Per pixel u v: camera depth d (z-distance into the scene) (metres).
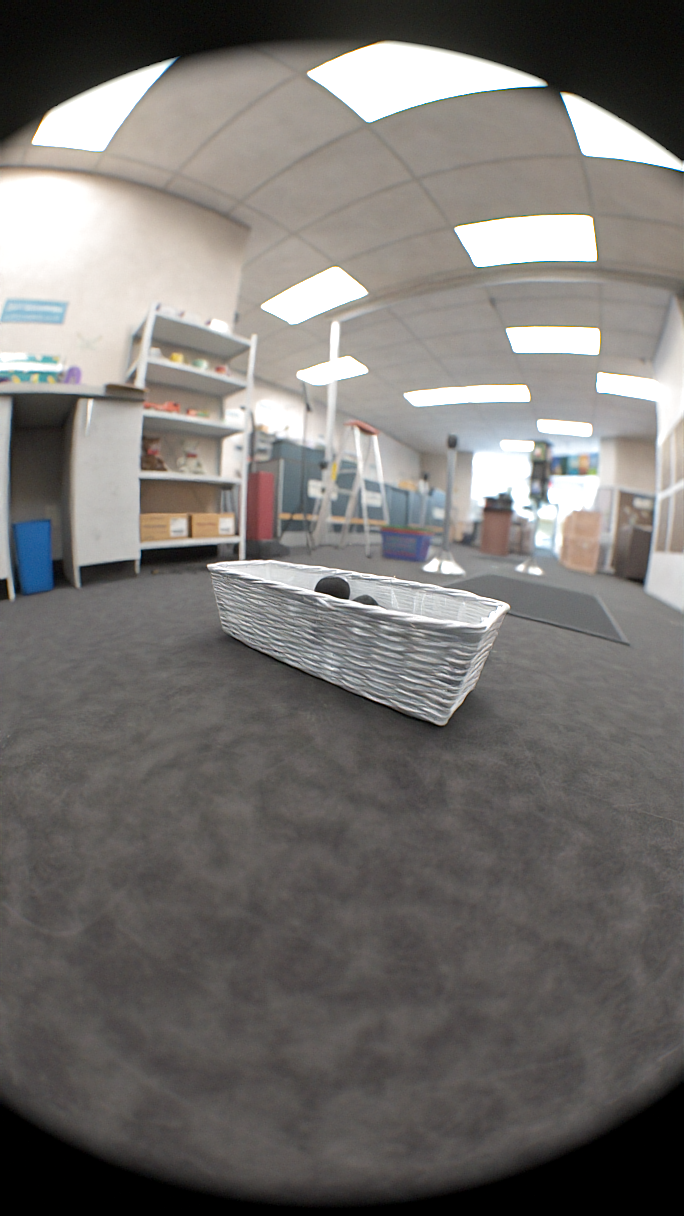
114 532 1.291
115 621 0.822
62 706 0.412
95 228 0.760
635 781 0.293
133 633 0.743
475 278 1.919
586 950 0.124
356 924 0.186
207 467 2.120
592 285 1.382
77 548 1.172
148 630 0.771
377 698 0.505
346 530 3.412
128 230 0.923
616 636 0.919
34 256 0.610
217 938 0.164
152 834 0.246
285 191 1.091
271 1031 0.101
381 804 0.313
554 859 0.220
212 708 0.470
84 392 0.953
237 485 4.859
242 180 0.923
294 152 0.689
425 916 0.189
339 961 0.156
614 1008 0.064
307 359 4.317
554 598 1.540
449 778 0.349
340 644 0.520
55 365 1.016
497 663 0.686
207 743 0.390
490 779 0.342
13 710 0.370
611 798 0.277
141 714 0.431
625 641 0.867
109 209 0.718
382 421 7.410
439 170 0.748
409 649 0.442
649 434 3.863
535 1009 0.094
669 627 1.158
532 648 0.789
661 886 0.145
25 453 1.169
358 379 5.021
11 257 0.499
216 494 2.236
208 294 1.597
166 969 0.130
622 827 0.232
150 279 1.252
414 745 0.412
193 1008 0.107
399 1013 0.115
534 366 3.353
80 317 1.072
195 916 0.178
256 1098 0.052
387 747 0.407
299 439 6.210
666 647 0.841
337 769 0.364
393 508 5.115
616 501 5.054
